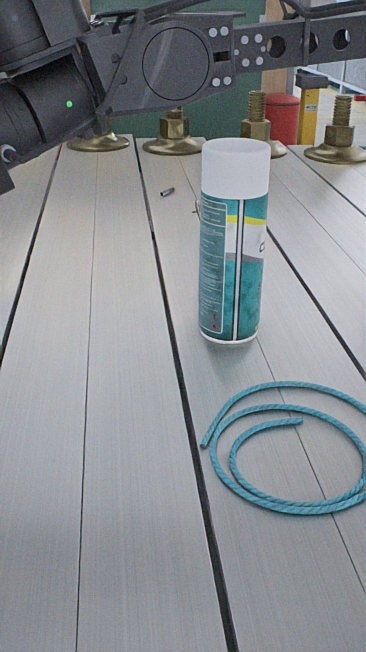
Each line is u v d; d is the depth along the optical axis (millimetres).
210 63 435
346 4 460
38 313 665
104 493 429
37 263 785
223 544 389
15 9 402
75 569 372
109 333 627
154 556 381
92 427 493
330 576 367
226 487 434
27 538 392
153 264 783
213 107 3375
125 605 350
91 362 578
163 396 531
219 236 557
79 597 354
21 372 563
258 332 630
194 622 340
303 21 464
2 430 489
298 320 652
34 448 470
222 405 520
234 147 535
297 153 1313
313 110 3245
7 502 420
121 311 669
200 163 1233
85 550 384
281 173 1169
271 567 373
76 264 782
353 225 915
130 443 476
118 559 378
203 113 3385
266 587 361
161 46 422
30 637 331
